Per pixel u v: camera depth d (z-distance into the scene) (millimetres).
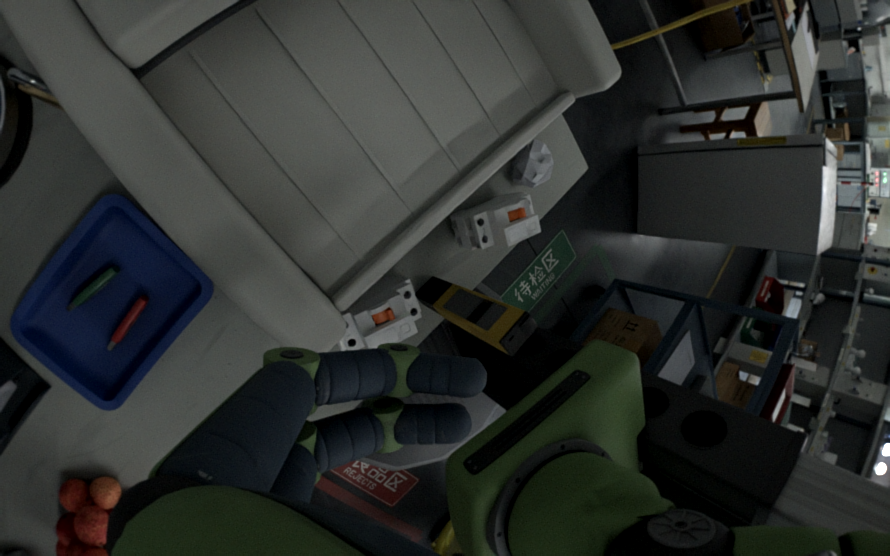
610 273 1680
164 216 133
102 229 235
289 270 163
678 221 1503
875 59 3357
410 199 230
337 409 362
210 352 296
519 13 244
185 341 285
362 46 200
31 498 213
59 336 226
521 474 335
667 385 505
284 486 68
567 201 1474
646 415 475
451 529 1367
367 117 209
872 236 3931
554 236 1466
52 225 218
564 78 263
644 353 1263
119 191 243
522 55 254
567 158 459
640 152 1631
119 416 260
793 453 311
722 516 355
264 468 52
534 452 351
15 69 137
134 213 235
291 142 192
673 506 238
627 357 413
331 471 1156
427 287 376
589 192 1531
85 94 108
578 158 468
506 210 344
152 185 128
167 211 133
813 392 1848
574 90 265
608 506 255
